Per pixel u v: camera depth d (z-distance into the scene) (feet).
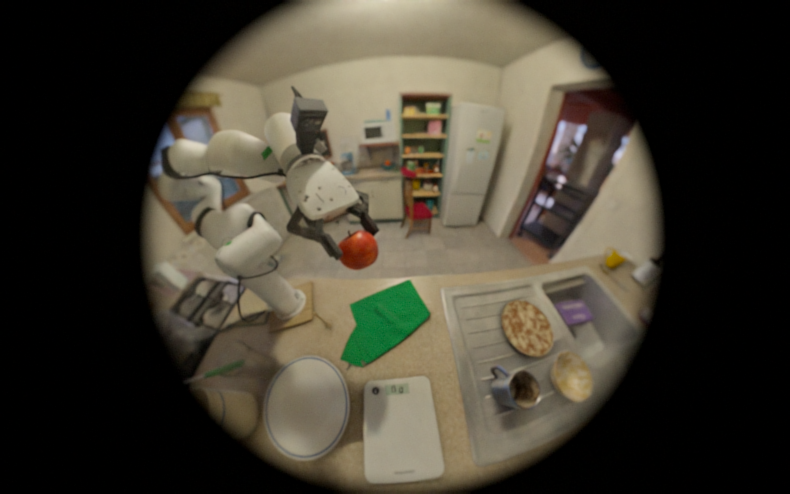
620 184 1.722
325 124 5.969
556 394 0.685
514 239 6.808
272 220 6.344
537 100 3.356
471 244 6.646
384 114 5.901
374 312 1.476
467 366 1.019
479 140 4.944
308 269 5.685
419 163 7.485
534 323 1.207
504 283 1.662
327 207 0.658
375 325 1.359
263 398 0.737
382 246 6.758
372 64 4.453
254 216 1.016
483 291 1.608
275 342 1.151
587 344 1.212
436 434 0.632
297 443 0.529
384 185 6.776
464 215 7.297
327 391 0.871
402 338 1.243
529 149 4.306
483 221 8.263
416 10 1.955
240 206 0.988
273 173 0.683
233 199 4.216
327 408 0.770
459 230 7.584
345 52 3.636
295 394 0.812
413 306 1.519
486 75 4.613
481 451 0.518
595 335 1.258
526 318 1.267
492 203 7.264
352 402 0.837
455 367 1.033
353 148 6.850
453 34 2.798
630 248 1.611
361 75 4.723
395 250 6.513
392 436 0.634
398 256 6.207
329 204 0.668
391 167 6.735
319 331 1.299
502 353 1.070
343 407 0.776
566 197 6.055
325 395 0.845
